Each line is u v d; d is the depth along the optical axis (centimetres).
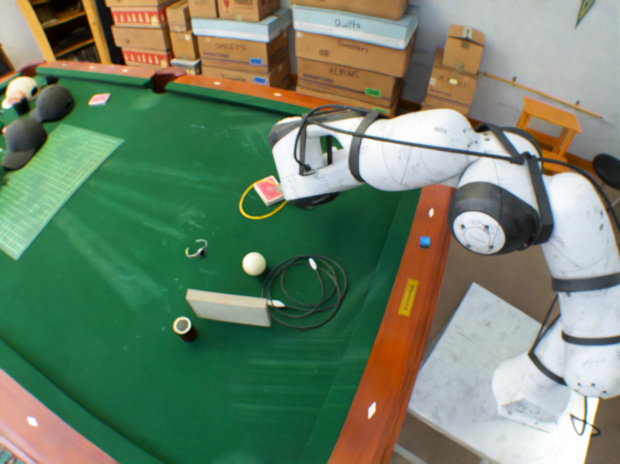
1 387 65.2
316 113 63.3
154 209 106.3
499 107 238.4
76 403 65.2
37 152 125.8
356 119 57.1
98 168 118.5
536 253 188.3
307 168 69.6
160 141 126.9
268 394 73.7
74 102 149.3
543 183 41.0
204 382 74.8
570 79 197.5
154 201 108.3
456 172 47.4
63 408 63.9
